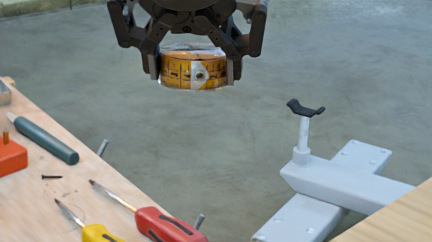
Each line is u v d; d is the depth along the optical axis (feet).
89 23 12.770
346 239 3.228
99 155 4.195
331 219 7.720
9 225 3.404
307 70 11.800
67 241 3.337
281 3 14.069
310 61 12.076
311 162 8.207
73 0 13.209
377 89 11.411
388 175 9.476
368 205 7.739
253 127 10.249
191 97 10.840
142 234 3.410
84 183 3.708
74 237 3.363
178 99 10.767
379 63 12.174
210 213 8.597
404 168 9.633
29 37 12.166
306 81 11.485
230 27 2.770
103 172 3.797
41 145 3.931
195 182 9.087
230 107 10.669
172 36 12.542
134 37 2.796
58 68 11.331
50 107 10.355
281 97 11.010
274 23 13.264
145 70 2.903
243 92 11.065
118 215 3.514
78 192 3.644
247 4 2.660
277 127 10.289
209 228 8.369
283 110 10.692
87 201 3.589
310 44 12.621
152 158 9.463
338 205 7.900
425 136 10.336
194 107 10.604
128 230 3.427
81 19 12.888
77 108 10.378
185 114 10.426
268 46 12.451
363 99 11.117
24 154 3.752
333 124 10.451
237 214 8.613
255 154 9.689
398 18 13.815
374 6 14.237
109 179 3.750
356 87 11.423
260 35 2.713
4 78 4.835
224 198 8.854
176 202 8.730
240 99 10.882
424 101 11.184
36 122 4.156
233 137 10.001
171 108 10.540
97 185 3.636
